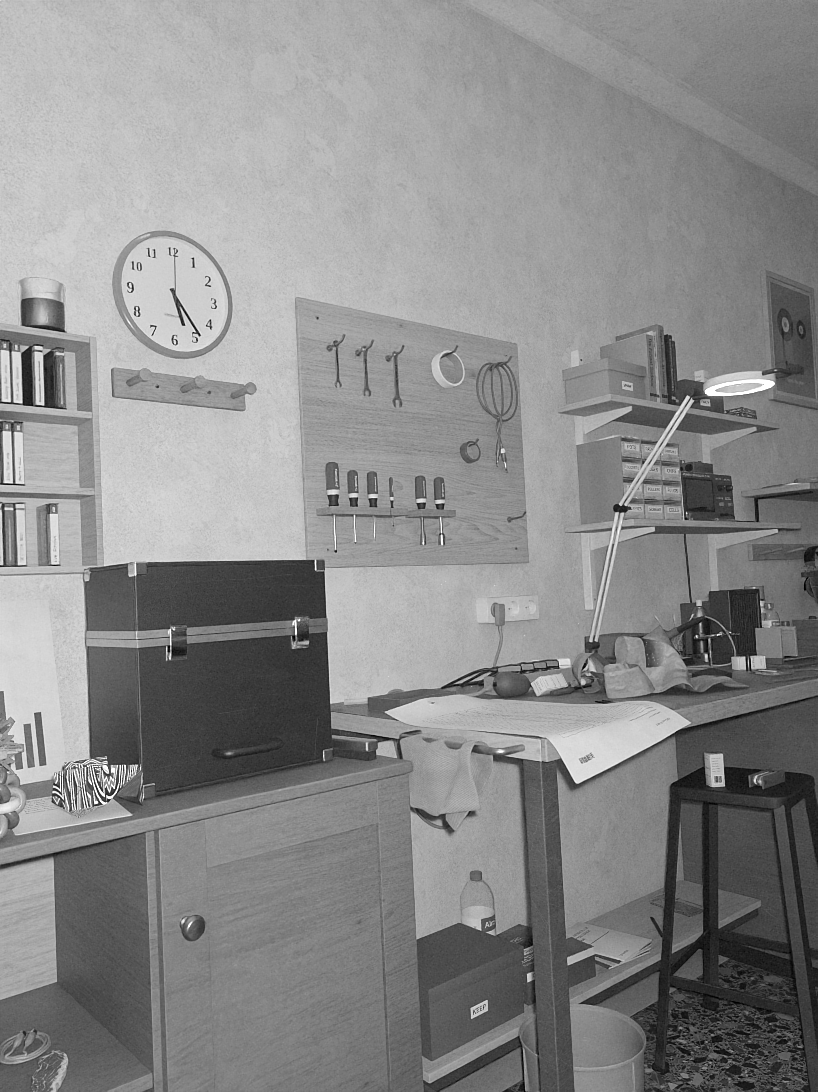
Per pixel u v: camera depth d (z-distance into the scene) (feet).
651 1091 6.355
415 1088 4.779
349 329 6.550
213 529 5.828
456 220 7.497
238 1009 4.160
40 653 4.979
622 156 9.146
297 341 6.268
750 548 10.247
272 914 4.309
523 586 7.752
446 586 7.155
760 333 10.816
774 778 6.589
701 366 9.888
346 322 6.536
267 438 6.143
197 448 5.790
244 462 6.012
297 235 6.418
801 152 11.283
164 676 4.287
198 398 5.702
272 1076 4.254
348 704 6.147
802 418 11.397
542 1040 4.585
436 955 6.159
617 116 9.132
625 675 5.757
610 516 7.720
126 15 5.660
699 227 10.046
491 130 7.857
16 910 4.815
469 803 4.515
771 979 8.015
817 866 7.752
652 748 8.836
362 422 6.574
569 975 6.574
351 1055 4.556
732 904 8.077
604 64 8.896
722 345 10.213
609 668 5.884
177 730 4.315
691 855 8.718
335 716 5.838
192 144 5.909
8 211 5.106
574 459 8.324
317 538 6.244
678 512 8.135
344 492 6.424
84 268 5.376
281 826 4.343
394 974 4.736
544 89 8.380
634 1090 5.195
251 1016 4.202
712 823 7.411
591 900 8.079
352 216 6.763
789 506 11.020
